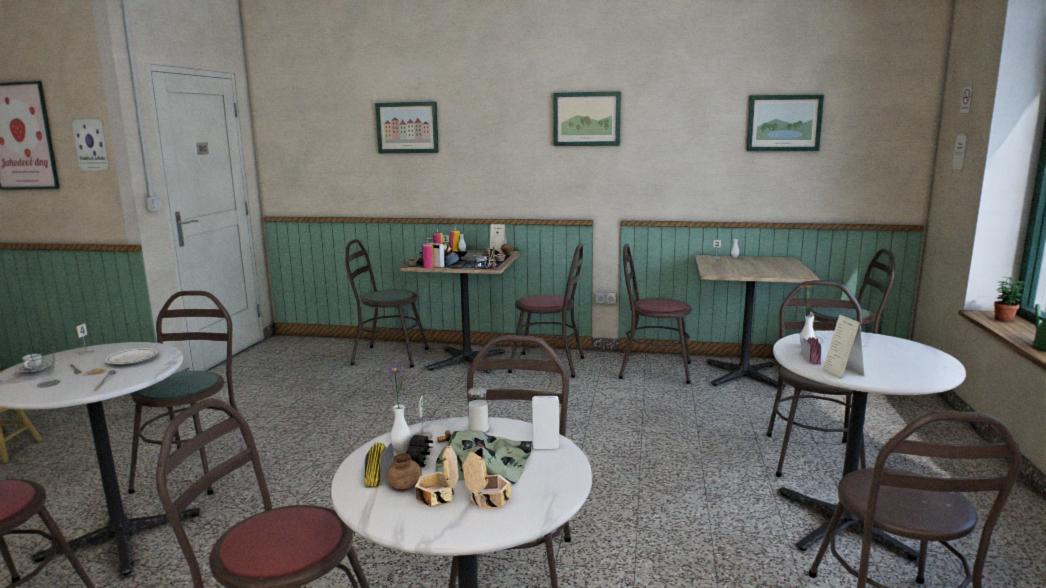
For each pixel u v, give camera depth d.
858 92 4.207
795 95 4.264
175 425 1.803
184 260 4.354
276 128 5.001
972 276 3.706
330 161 4.986
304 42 4.795
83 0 3.648
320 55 4.798
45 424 3.782
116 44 3.715
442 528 1.498
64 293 4.154
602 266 4.801
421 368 4.620
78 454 3.423
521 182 4.758
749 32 4.239
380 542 1.468
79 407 4.017
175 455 1.809
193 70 4.364
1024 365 3.116
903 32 4.074
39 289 4.184
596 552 2.595
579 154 4.633
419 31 4.625
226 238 4.797
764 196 4.473
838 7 4.107
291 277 5.277
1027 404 3.077
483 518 1.535
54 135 3.898
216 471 1.960
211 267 4.642
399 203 4.968
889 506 2.053
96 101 3.789
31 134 3.914
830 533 2.326
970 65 3.754
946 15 4.006
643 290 4.776
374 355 4.896
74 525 2.795
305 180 5.062
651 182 4.589
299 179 5.069
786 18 4.178
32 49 3.784
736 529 2.726
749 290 4.239
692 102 4.410
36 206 4.047
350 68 4.781
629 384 4.283
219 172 4.690
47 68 3.796
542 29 4.470
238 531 1.956
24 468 3.278
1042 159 3.458
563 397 2.473
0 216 4.117
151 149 4.020
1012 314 3.488
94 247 4.007
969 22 3.774
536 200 4.770
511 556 2.579
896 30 4.078
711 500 2.943
